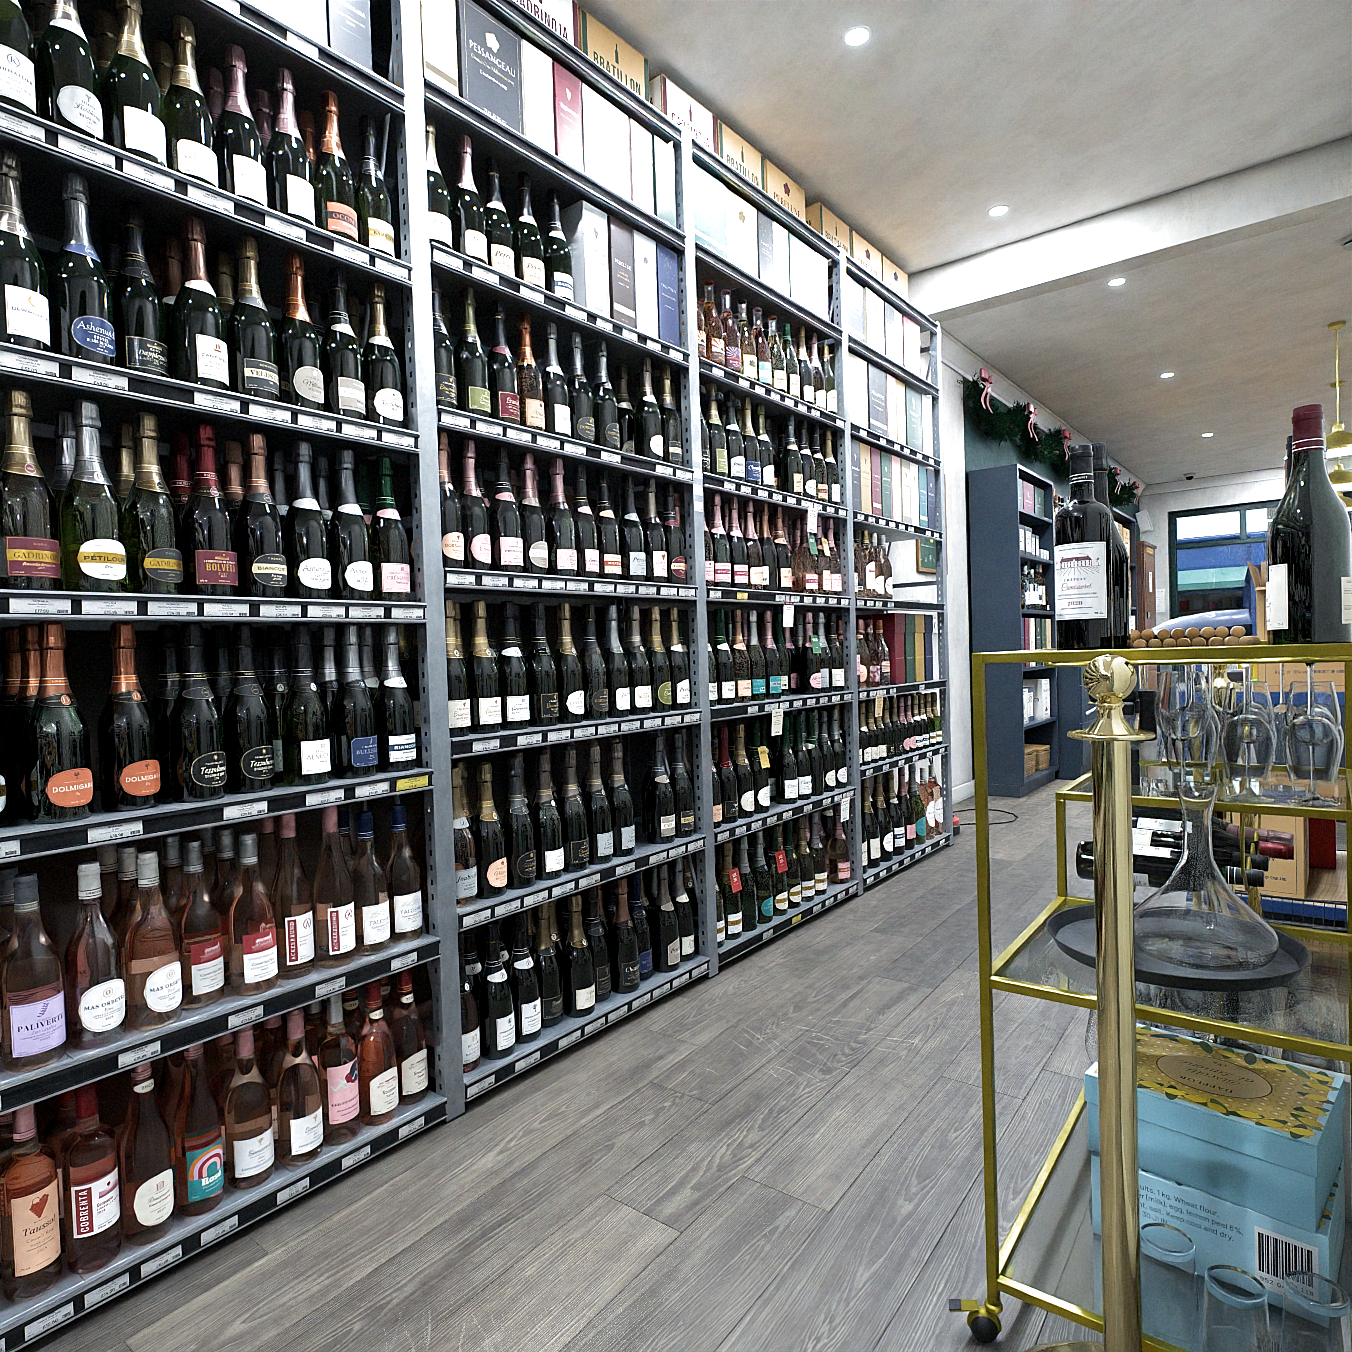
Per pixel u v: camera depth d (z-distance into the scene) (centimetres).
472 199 200.1
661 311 255.1
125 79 142.7
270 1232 154.7
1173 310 498.5
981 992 123.7
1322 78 294.2
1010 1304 132.1
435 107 190.6
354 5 181.5
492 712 202.5
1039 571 614.8
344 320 175.5
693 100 287.6
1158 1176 128.3
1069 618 121.5
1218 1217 122.7
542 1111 193.0
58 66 135.8
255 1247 150.9
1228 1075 133.1
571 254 232.0
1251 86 297.2
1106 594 120.0
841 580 349.3
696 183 269.5
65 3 138.3
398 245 197.2
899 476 392.8
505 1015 204.5
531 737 209.7
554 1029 219.4
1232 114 312.8
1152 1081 132.1
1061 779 631.4
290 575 167.2
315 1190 166.7
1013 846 428.9
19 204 133.0
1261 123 318.9
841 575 349.2
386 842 224.0
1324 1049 99.7
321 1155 168.1
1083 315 501.5
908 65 280.5
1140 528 1039.3
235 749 158.5
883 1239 147.5
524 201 217.5
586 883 224.6
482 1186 166.2
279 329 166.3
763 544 303.6
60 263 136.7
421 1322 132.5
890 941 296.6
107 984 138.9
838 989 256.4
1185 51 278.3
